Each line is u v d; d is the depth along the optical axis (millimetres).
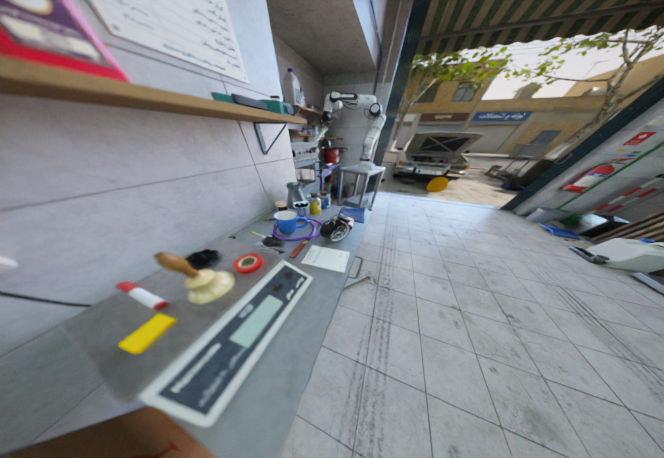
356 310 999
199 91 367
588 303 1079
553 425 611
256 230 618
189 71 341
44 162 229
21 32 148
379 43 1443
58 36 164
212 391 208
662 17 1814
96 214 287
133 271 362
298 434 579
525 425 609
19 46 149
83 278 297
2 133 199
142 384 182
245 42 424
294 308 342
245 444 191
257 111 357
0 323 237
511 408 647
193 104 248
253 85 483
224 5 355
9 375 259
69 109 233
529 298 1103
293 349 276
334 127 2286
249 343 256
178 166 376
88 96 192
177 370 205
